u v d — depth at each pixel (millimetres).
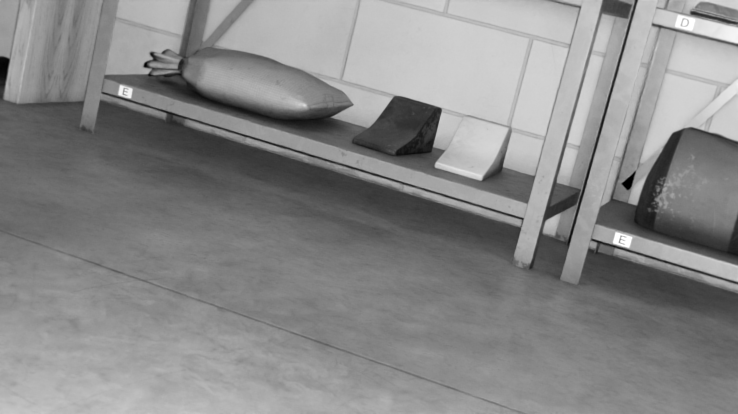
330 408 1373
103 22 2572
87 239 1805
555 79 2671
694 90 2576
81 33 2887
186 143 2759
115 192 2136
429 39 2755
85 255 1723
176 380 1344
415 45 2767
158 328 1497
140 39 2998
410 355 1633
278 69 2588
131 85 2578
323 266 1981
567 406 1581
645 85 2602
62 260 1674
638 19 2207
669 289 2460
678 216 2292
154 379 1332
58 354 1336
